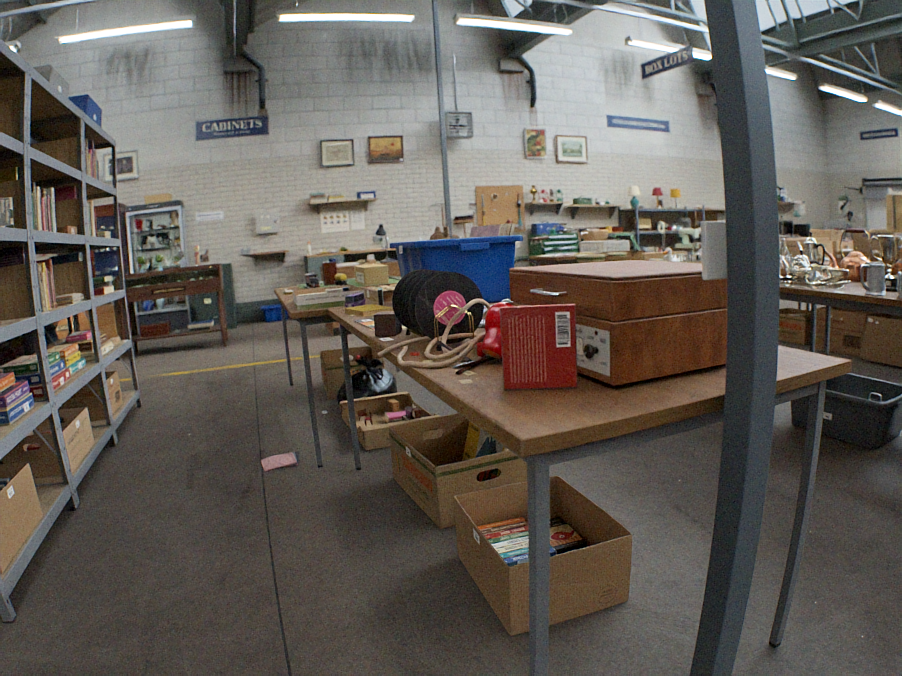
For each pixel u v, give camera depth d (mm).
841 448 2229
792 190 11661
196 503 2197
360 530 1970
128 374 4925
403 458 2230
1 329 1592
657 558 1635
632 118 9918
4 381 1752
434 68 8585
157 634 1328
